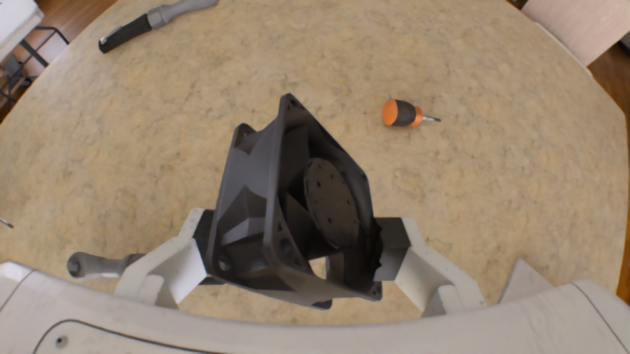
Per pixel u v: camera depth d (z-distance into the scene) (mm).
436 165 346
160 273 66
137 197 305
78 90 352
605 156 391
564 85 441
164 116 343
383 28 422
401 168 341
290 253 60
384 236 84
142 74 366
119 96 351
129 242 286
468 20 463
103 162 315
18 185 287
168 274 69
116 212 296
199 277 82
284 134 96
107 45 360
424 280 76
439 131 363
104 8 1457
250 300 279
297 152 87
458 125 369
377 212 321
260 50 388
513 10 514
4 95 1008
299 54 389
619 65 1865
